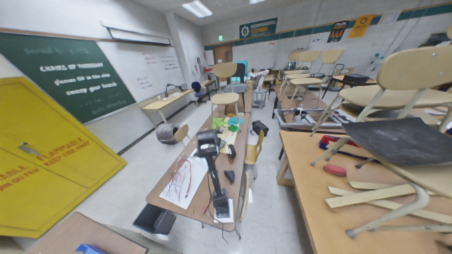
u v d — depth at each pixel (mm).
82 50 1658
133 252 544
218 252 981
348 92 751
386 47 3534
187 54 3758
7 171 1018
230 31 4319
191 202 719
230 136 1277
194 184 820
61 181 1318
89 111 1776
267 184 1443
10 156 1026
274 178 1502
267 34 4086
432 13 2955
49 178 1236
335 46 3820
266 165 1690
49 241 617
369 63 3862
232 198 713
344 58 3949
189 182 809
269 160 1763
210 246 1018
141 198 1464
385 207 585
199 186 806
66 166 1346
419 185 347
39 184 1180
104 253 542
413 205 351
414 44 3352
